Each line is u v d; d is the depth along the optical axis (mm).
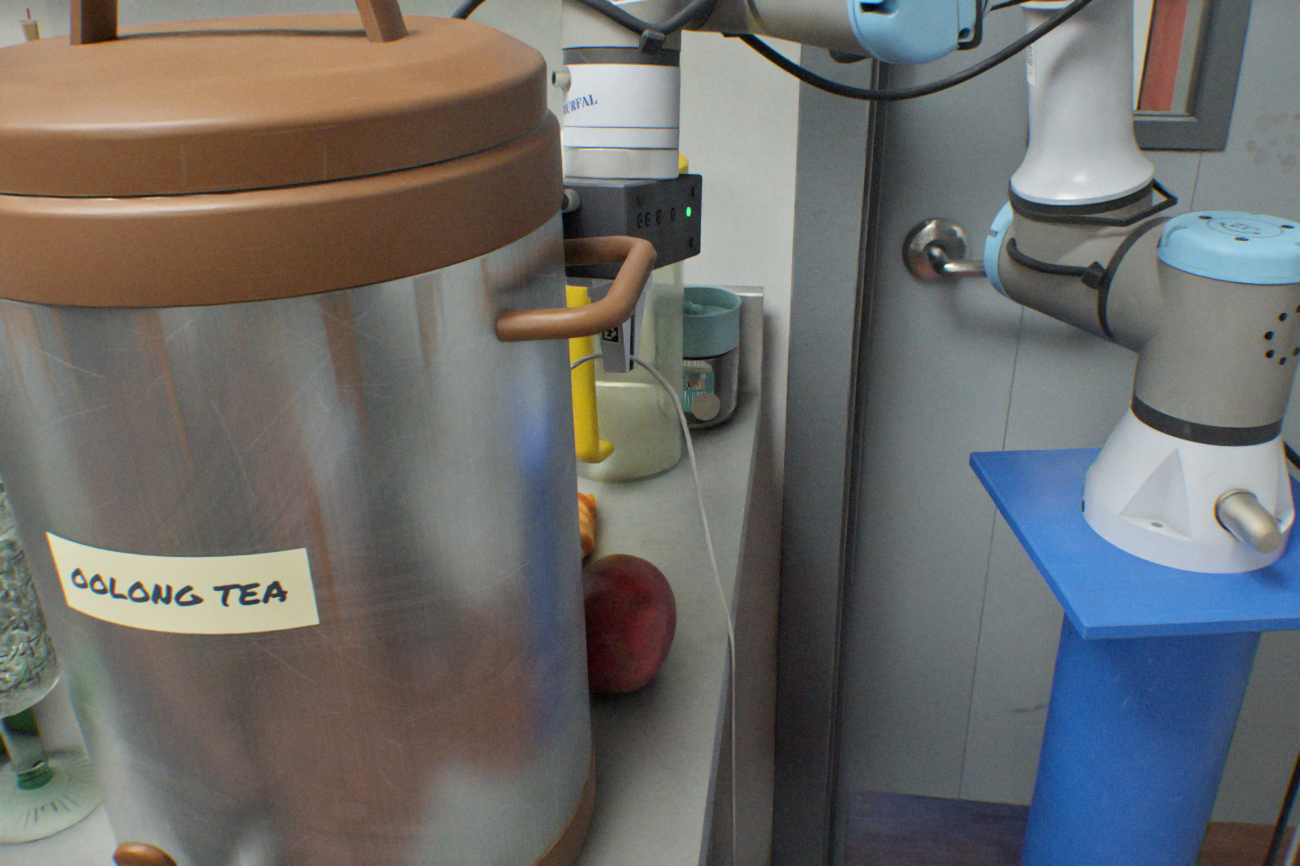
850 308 1017
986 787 1385
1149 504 711
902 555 1258
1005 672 1307
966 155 1056
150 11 1005
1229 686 744
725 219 1009
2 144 326
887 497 1229
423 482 393
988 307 1117
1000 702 1326
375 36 396
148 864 374
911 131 1054
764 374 1071
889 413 1184
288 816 431
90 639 412
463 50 383
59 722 646
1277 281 631
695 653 689
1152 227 709
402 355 370
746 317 1012
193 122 321
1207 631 658
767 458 1111
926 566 1260
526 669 465
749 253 1020
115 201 327
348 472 376
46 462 377
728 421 985
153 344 344
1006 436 1176
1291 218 1037
